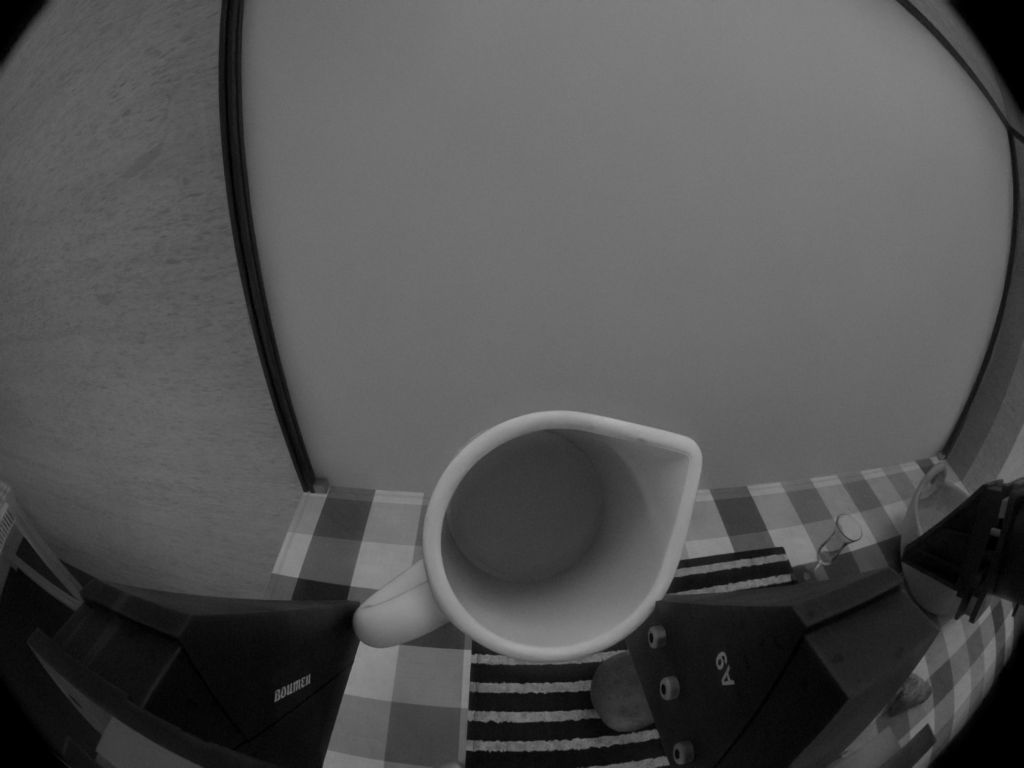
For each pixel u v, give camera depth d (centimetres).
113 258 47.7
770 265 44.3
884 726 22.0
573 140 38.5
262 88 34.4
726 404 55.0
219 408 63.2
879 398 54.6
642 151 38.7
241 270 43.5
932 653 27.4
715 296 46.8
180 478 72.6
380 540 56.2
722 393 54.1
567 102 36.4
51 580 98.1
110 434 66.6
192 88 37.0
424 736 33.6
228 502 75.9
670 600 9.3
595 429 10.7
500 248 44.7
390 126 37.7
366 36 32.4
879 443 60.2
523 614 13.2
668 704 7.9
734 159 38.2
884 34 24.2
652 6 30.0
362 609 10.9
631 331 49.6
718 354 50.9
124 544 90.1
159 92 36.0
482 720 35.4
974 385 52.6
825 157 36.4
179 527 82.1
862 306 46.1
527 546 20.0
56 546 101.9
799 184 38.7
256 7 28.8
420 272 46.2
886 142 33.4
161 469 71.4
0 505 43.8
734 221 41.9
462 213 42.7
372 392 54.6
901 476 60.8
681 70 33.6
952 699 15.4
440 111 37.1
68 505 83.0
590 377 53.0
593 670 40.3
